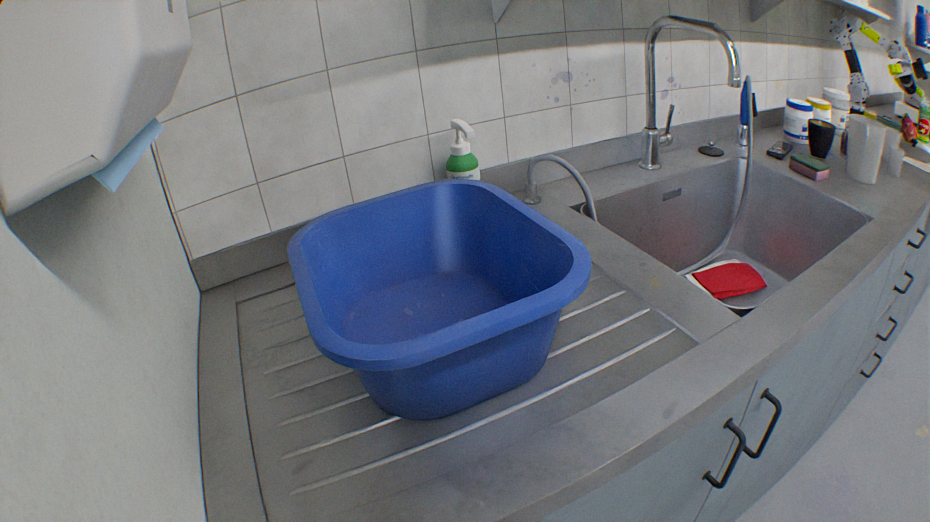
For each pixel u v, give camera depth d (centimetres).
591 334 57.9
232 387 55.3
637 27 91.0
